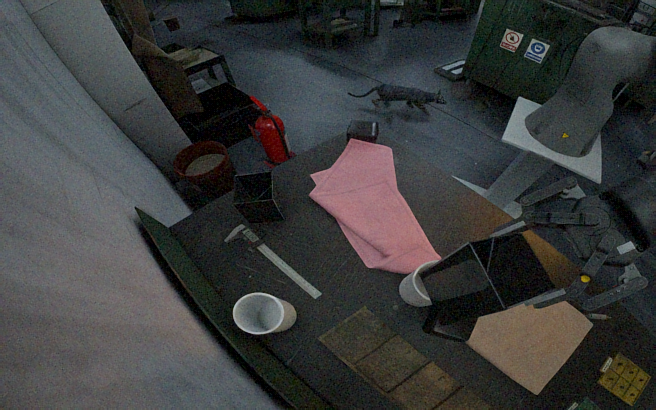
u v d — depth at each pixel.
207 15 3.810
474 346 0.404
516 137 0.715
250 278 0.496
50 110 0.374
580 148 0.642
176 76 1.163
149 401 0.141
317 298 0.473
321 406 0.339
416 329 0.435
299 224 0.556
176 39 3.153
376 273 0.495
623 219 0.171
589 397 0.319
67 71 0.689
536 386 0.347
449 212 0.560
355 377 0.393
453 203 0.571
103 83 0.872
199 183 1.355
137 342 0.197
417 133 1.780
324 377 0.395
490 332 0.418
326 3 2.058
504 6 1.279
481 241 0.232
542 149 0.689
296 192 0.599
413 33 2.823
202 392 0.205
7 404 0.050
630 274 0.160
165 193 1.017
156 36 3.398
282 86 2.151
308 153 0.660
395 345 0.415
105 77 0.857
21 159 0.212
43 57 0.466
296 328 0.444
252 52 2.603
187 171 1.428
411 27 2.942
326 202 0.563
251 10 3.072
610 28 0.360
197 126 1.908
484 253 0.232
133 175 0.724
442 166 1.618
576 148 0.645
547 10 1.128
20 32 0.336
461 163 1.629
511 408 0.336
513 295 0.254
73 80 0.715
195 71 1.630
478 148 1.699
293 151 1.716
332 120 1.871
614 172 1.578
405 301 0.461
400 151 0.656
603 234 0.182
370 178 0.610
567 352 0.376
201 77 2.352
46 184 0.242
